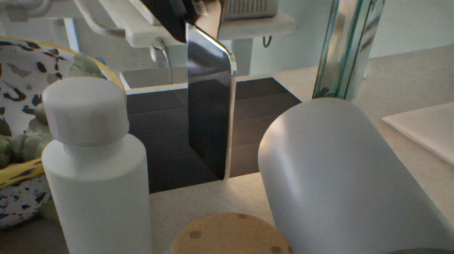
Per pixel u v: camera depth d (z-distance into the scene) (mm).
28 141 336
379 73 631
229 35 974
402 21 954
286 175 293
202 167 428
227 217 61
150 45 910
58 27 3408
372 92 581
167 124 491
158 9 377
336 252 223
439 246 212
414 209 231
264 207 383
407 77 622
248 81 594
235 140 471
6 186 271
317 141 291
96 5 1439
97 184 200
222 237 58
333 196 249
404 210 229
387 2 982
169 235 349
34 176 277
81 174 200
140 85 1377
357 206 235
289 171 291
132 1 1012
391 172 258
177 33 402
